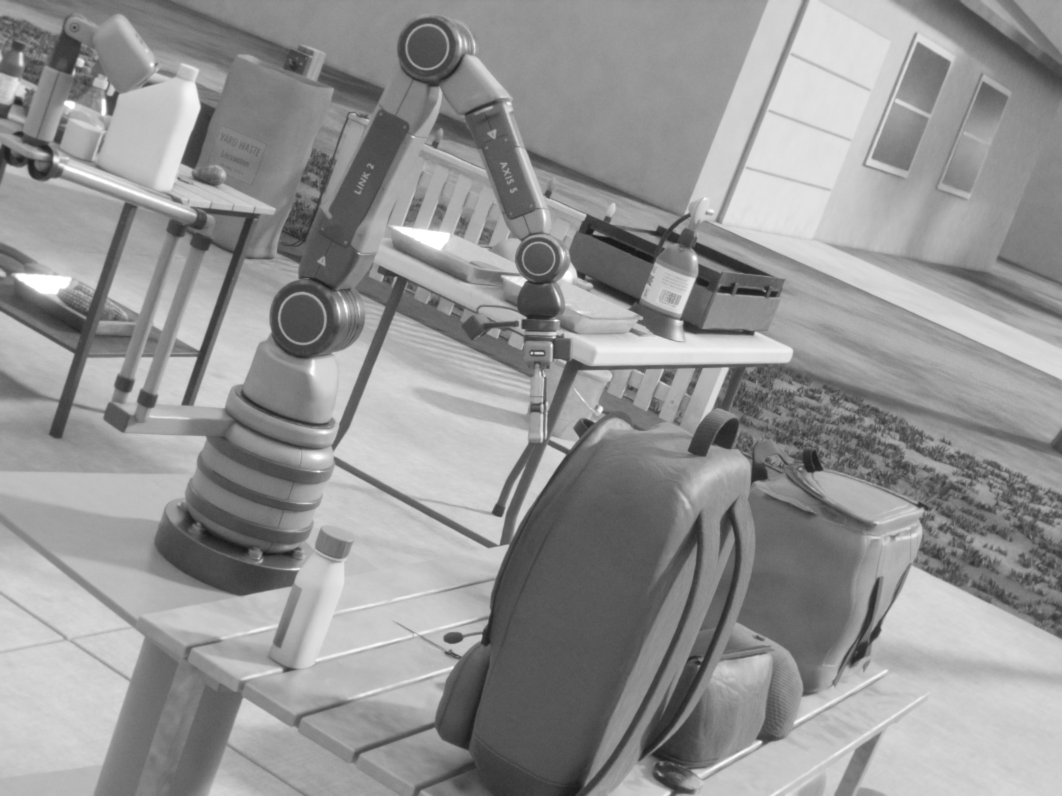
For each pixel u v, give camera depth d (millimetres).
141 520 2405
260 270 7107
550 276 2194
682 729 1934
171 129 4200
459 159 7433
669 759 1941
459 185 7410
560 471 1648
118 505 2425
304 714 1735
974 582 6527
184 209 2061
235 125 7182
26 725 2909
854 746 2250
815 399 9188
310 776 3142
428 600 2167
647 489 1602
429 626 2085
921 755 4466
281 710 1729
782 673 2139
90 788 2770
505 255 4196
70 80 1864
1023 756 4758
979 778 4454
